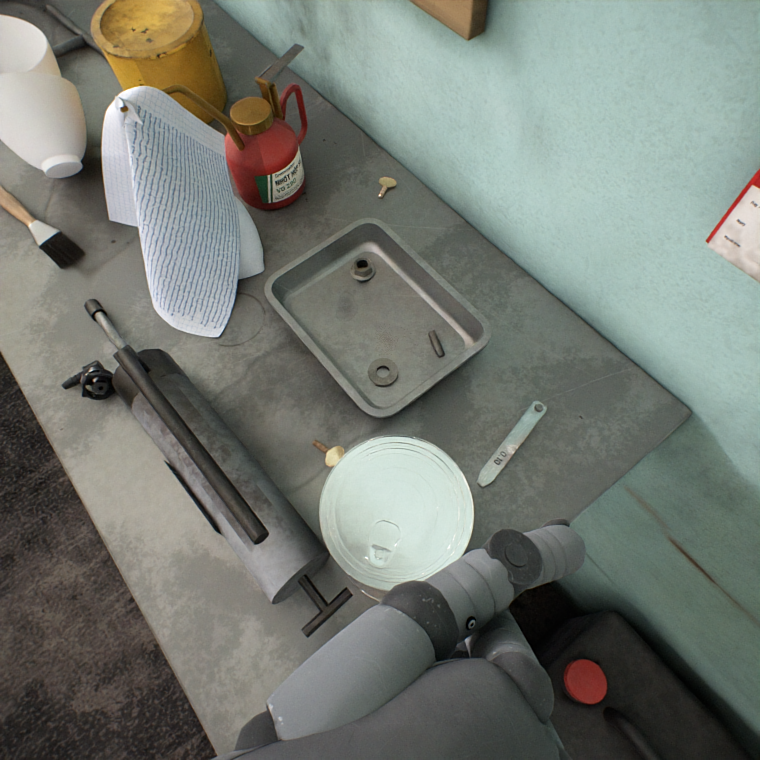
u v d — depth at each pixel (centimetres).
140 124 44.9
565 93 41.1
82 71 76.0
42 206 65.3
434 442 49.8
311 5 61.8
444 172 59.8
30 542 130.4
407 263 56.9
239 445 46.4
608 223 45.2
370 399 51.8
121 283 59.7
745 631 66.3
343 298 57.2
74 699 115.6
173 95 64.9
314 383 53.1
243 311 57.3
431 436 50.1
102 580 125.7
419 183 64.0
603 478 47.6
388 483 37.5
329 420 51.3
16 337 57.2
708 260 39.6
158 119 46.1
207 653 43.1
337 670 12.1
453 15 42.8
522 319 55.1
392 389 52.2
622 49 35.6
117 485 49.6
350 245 58.9
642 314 48.2
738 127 32.9
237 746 11.6
